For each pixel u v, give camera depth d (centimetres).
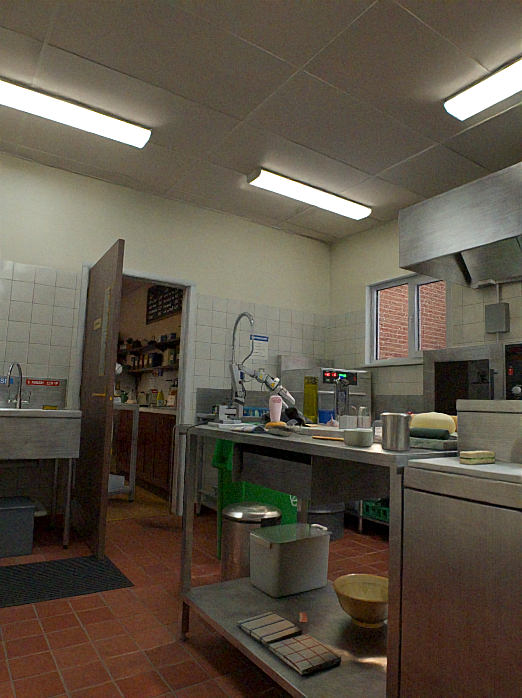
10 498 312.6
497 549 84.9
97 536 289.4
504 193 266.3
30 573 258.4
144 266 409.8
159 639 194.2
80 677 163.8
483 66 245.5
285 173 374.4
